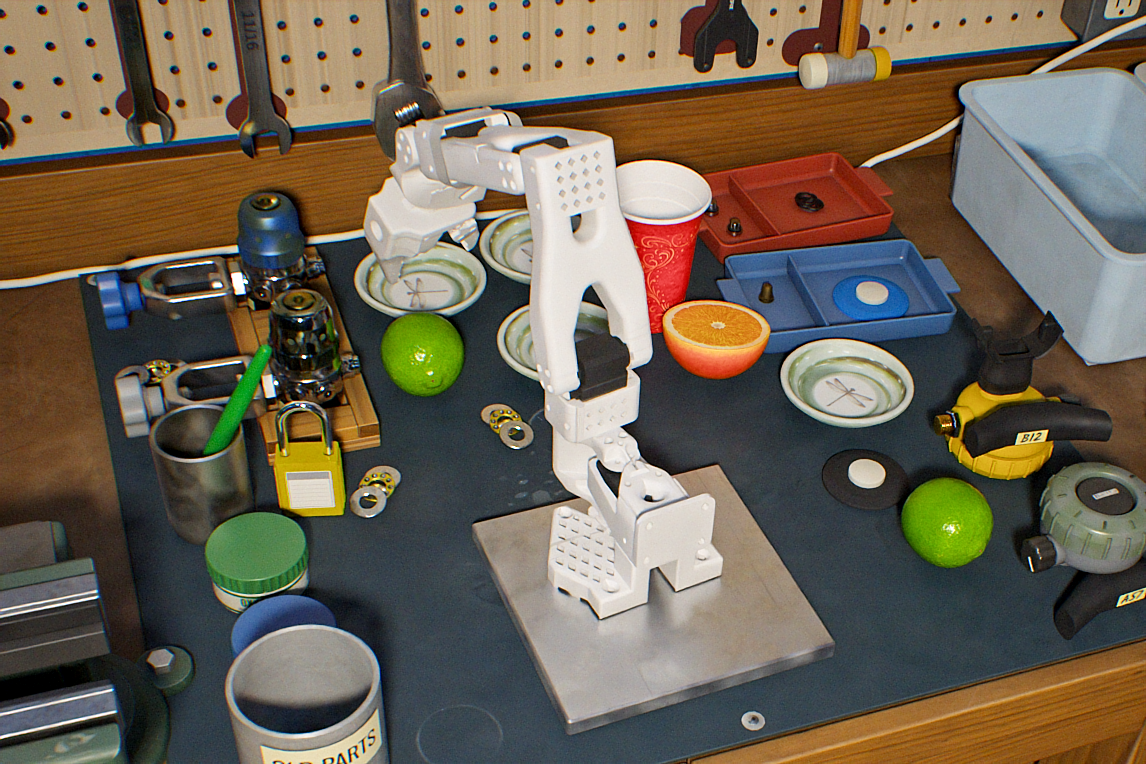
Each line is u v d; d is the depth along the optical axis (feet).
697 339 3.596
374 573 3.174
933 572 3.329
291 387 3.356
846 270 4.093
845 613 3.218
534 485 3.407
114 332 3.647
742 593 3.163
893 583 3.294
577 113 4.046
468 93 3.880
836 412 3.636
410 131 3.176
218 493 3.091
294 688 2.763
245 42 3.465
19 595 2.344
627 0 3.874
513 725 2.928
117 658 2.915
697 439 3.569
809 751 2.966
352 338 3.715
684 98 4.147
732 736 2.958
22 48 3.399
